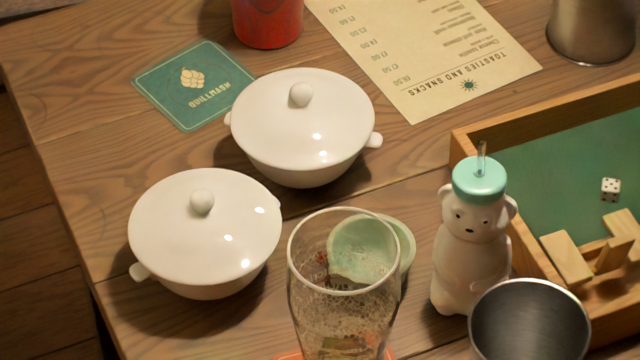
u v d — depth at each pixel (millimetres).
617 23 1402
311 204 1316
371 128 1297
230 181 1246
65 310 2191
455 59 1440
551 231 1279
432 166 1346
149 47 1457
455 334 1218
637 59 1439
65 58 1448
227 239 1197
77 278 2232
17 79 1429
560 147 1347
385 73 1427
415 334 1218
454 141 1312
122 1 1505
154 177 1340
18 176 2375
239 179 1253
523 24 1475
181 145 1366
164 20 1484
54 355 2135
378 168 1344
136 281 1208
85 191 1329
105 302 1244
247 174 1341
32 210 2328
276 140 1277
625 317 1188
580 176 1322
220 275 1185
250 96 1318
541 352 1146
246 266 1192
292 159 1269
